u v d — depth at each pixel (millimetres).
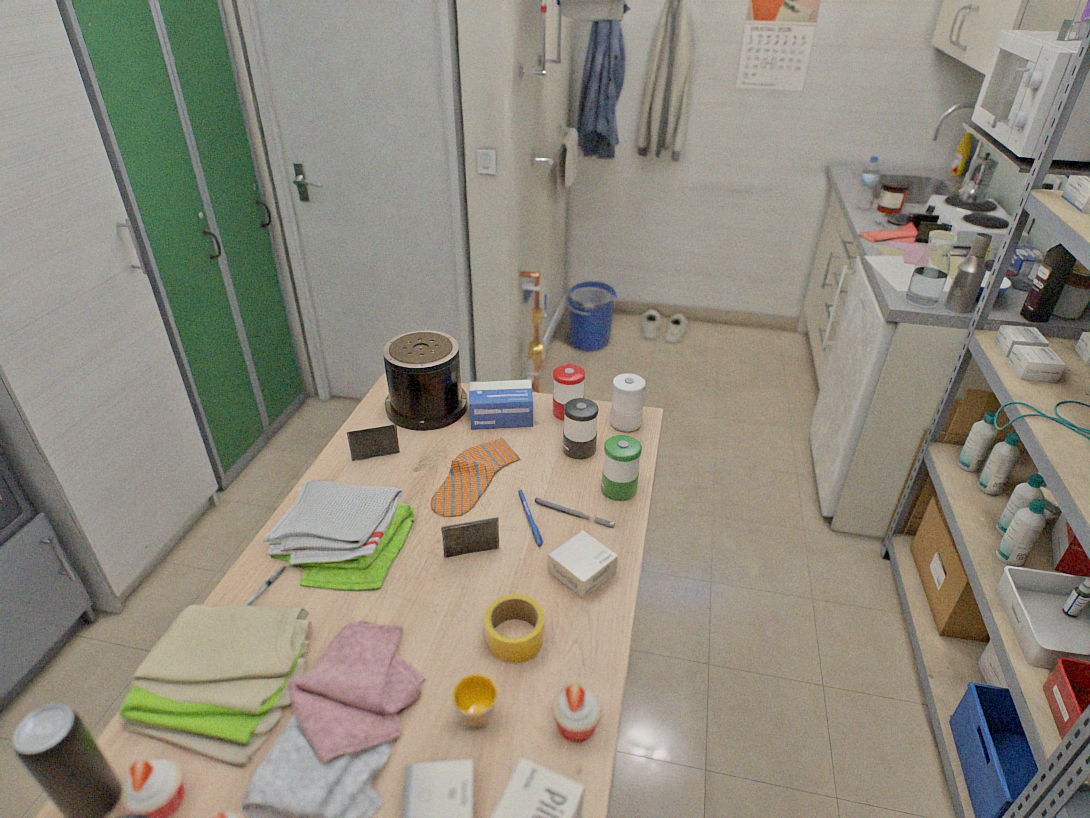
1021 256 2300
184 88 2229
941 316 2059
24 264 1735
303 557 1202
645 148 3445
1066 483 1429
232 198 2531
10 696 1975
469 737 966
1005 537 1768
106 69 1932
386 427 1444
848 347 2514
